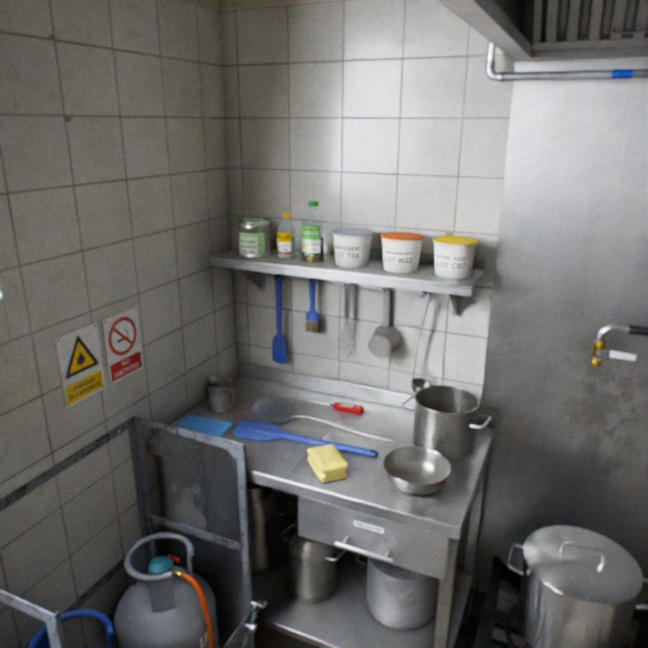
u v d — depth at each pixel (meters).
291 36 1.923
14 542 1.516
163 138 1.825
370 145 1.923
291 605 2.045
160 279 1.907
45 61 1.403
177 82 1.848
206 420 2.037
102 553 1.832
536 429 1.975
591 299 1.779
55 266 1.515
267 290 2.261
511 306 1.886
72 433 1.649
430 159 1.856
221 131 2.102
